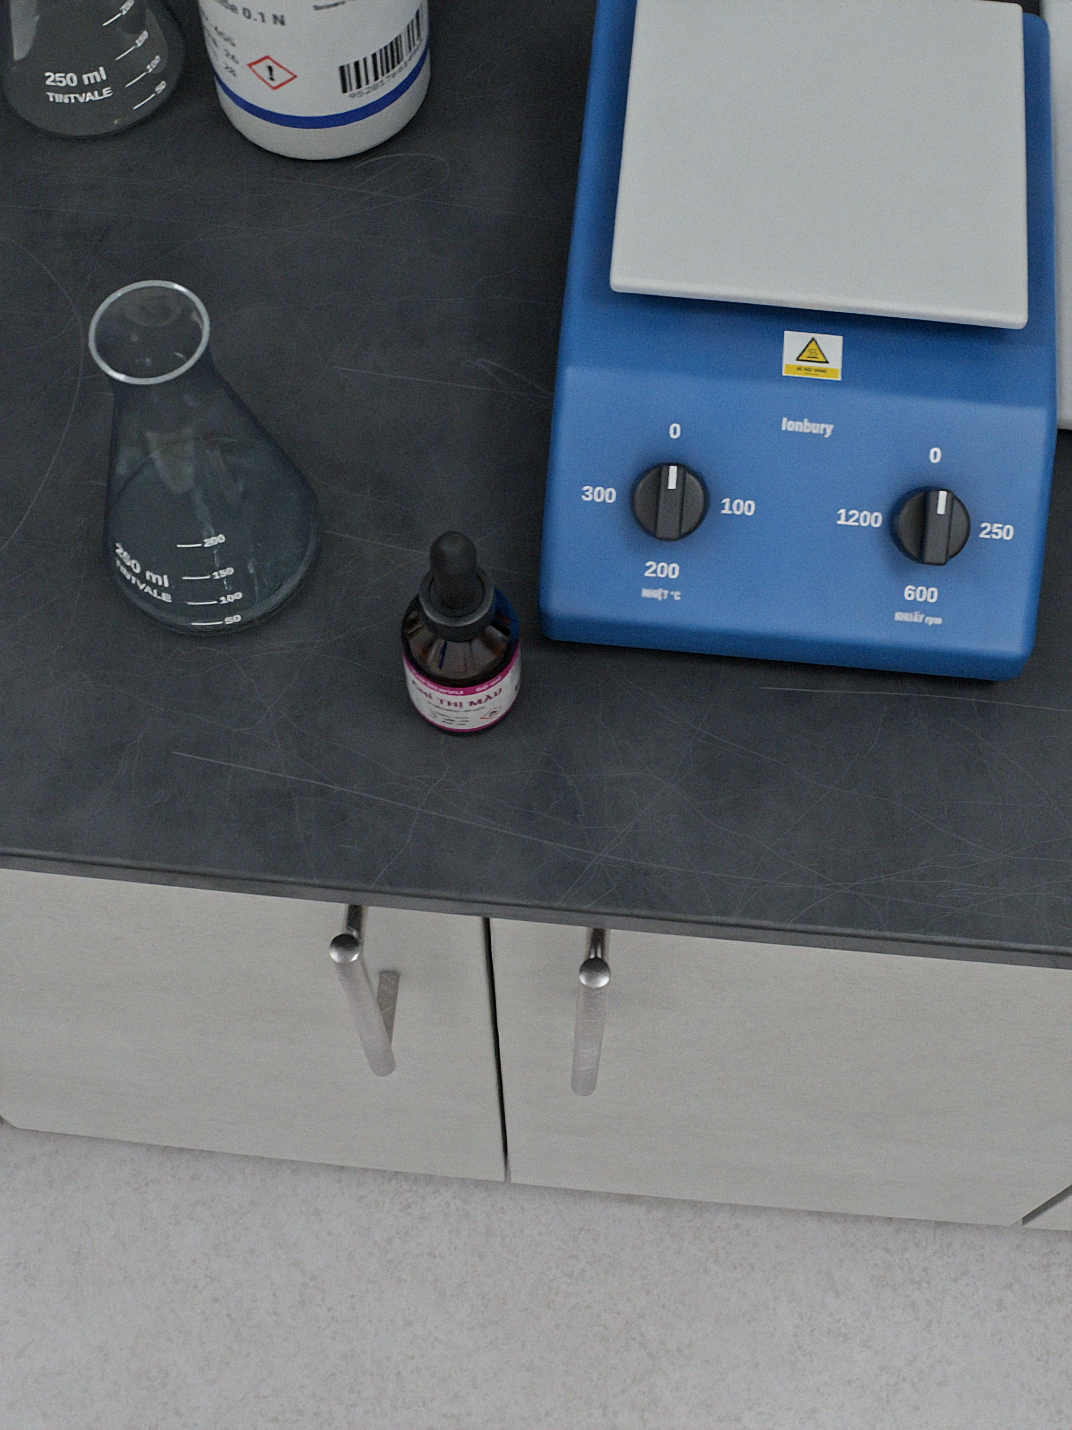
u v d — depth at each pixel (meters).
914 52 0.735
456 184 0.832
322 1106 1.270
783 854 0.726
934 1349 1.524
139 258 0.820
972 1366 1.519
